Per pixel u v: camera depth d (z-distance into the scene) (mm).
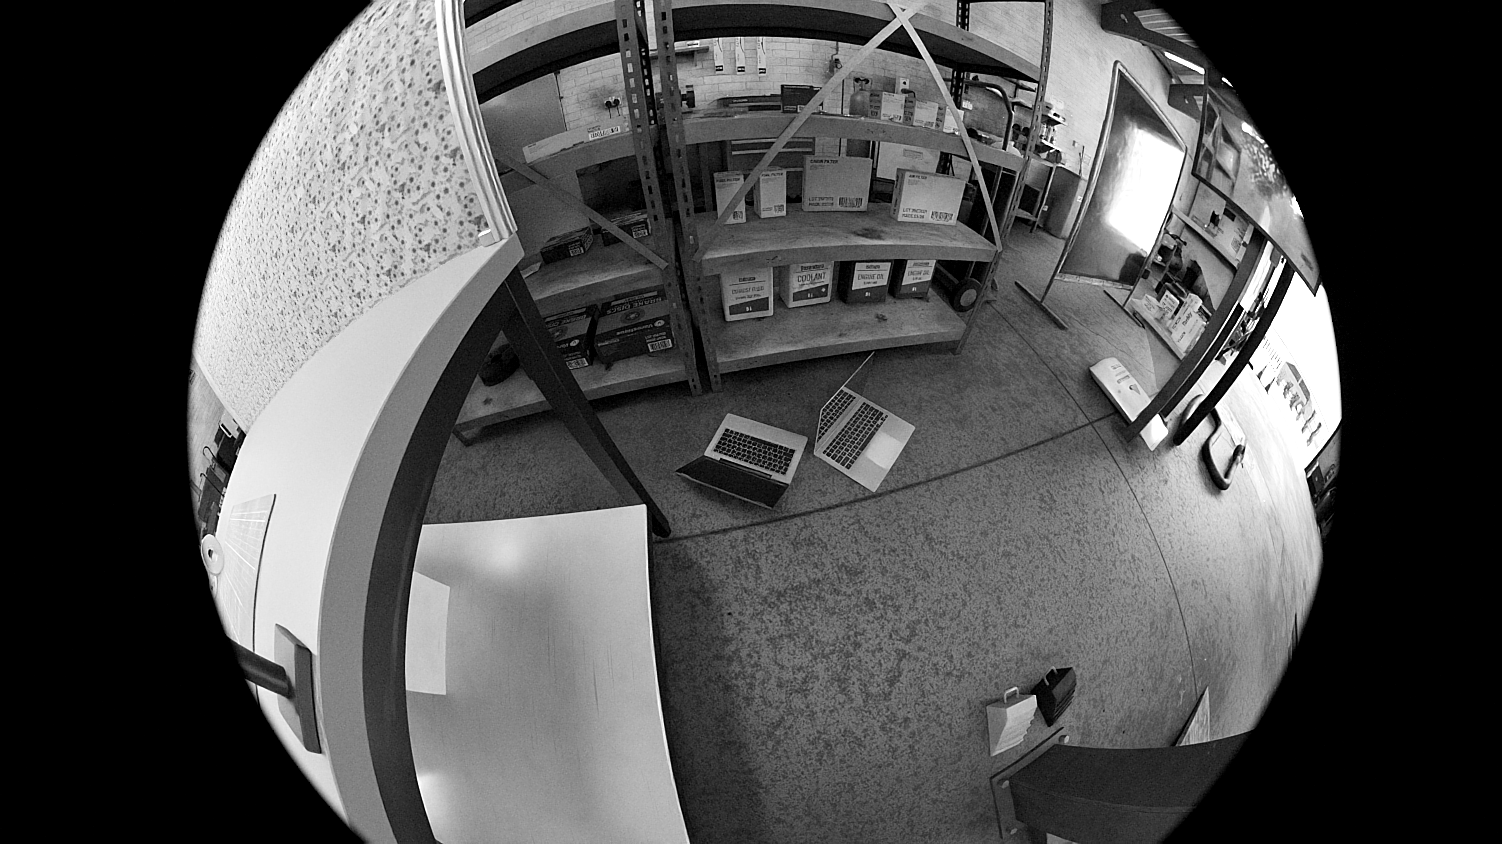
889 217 1049
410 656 349
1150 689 387
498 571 608
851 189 1009
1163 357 753
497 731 376
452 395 203
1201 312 651
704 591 818
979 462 1019
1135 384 1085
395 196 174
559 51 434
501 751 347
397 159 142
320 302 188
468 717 376
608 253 914
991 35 1259
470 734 350
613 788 350
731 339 1205
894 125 596
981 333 1452
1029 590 741
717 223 753
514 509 952
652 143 608
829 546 885
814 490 990
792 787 498
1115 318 1702
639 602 593
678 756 548
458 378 211
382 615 91
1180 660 382
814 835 402
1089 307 1747
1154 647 479
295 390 174
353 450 101
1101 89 1291
